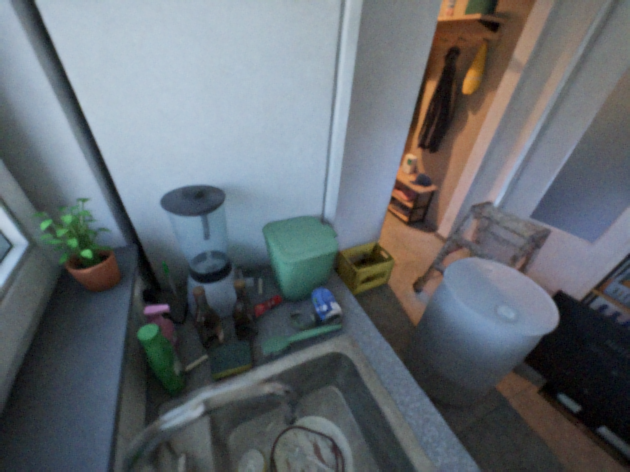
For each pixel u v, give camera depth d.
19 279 0.465
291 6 0.577
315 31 0.623
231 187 0.759
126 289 0.599
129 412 0.497
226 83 0.609
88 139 0.623
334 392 0.793
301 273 0.754
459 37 2.186
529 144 2.014
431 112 2.481
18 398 0.411
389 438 0.592
